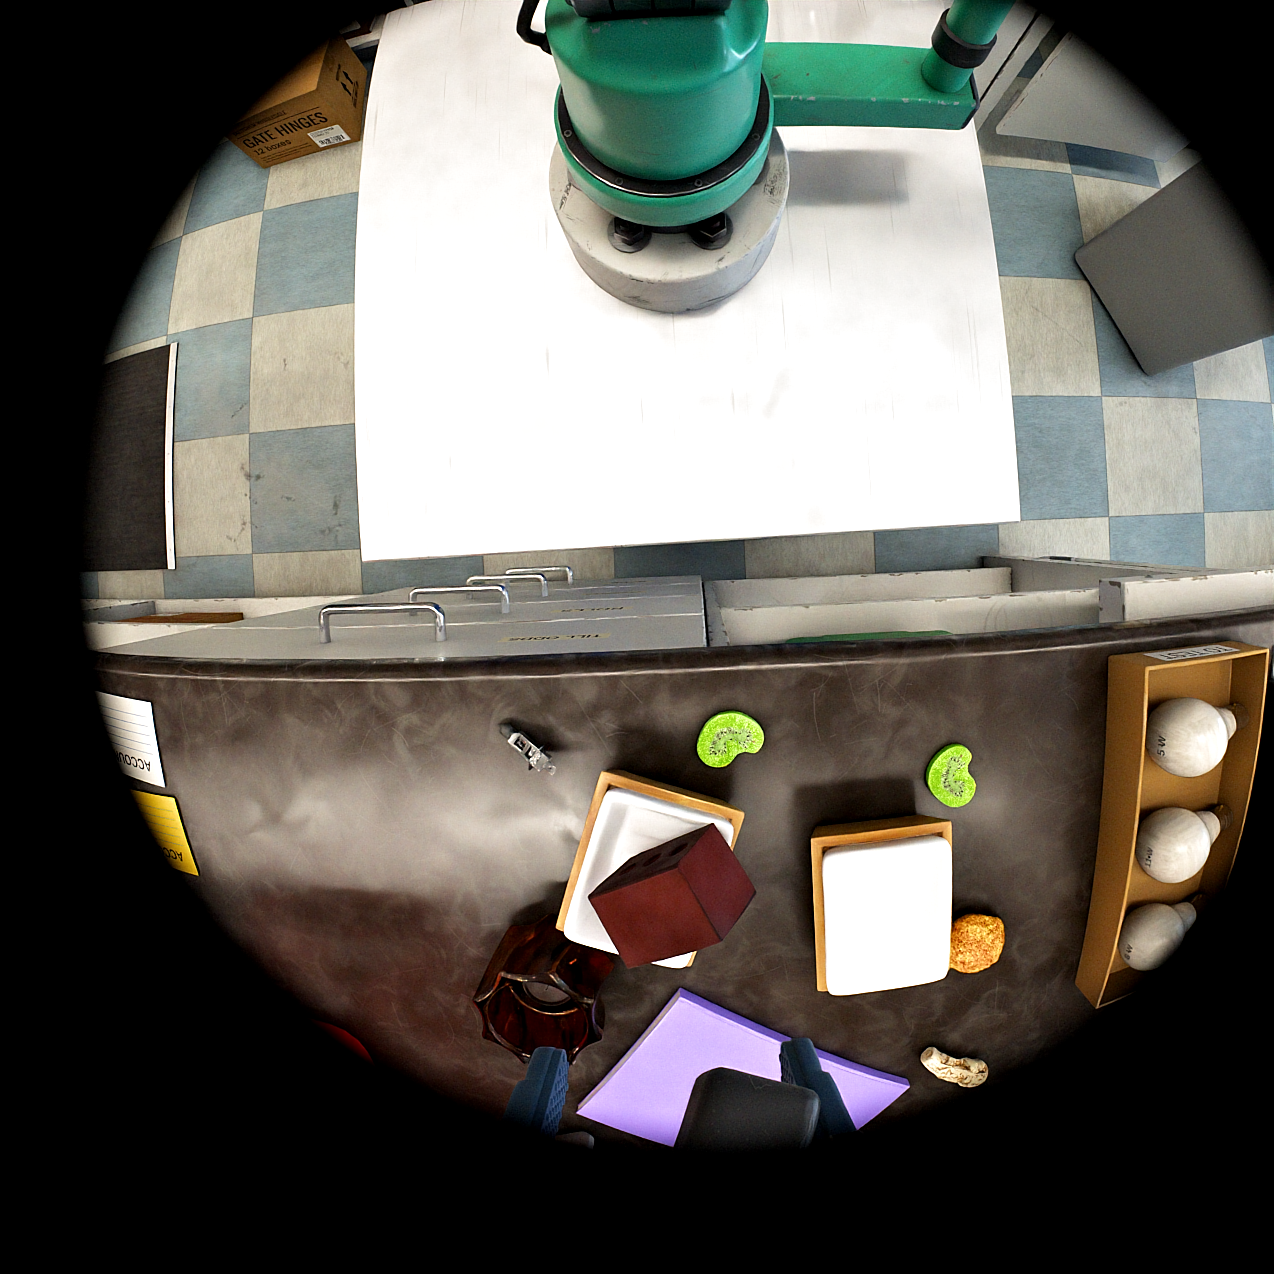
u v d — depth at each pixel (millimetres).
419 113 348
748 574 1244
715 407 353
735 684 382
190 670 379
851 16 351
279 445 1224
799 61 263
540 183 350
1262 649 349
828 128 352
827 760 384
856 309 354
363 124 1216
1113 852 368
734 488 354
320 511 1227
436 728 380
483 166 349
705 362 353
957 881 387
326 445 1226
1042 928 389
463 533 352
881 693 384
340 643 489
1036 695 386
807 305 353
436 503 351
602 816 334
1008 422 356
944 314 355
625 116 207
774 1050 376
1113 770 376
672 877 287
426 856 381
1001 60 929
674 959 337
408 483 351
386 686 379
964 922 374
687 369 353
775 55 263
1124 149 1129
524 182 350
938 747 385
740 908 300
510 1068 384
